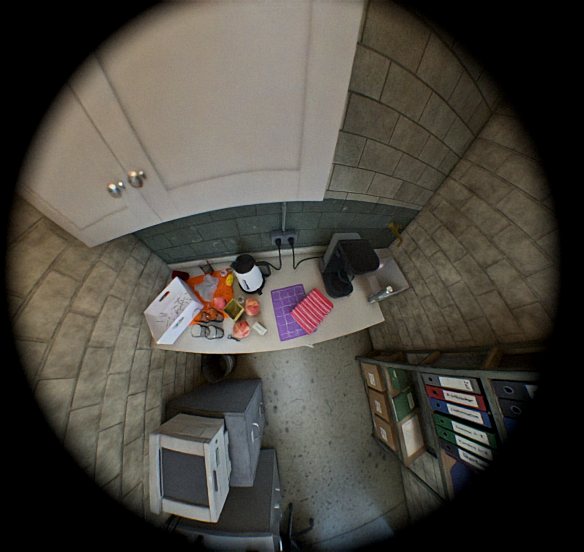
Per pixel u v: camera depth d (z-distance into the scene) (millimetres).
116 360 277
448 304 471
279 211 588
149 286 575
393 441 448
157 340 432
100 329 248
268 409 902
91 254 247
